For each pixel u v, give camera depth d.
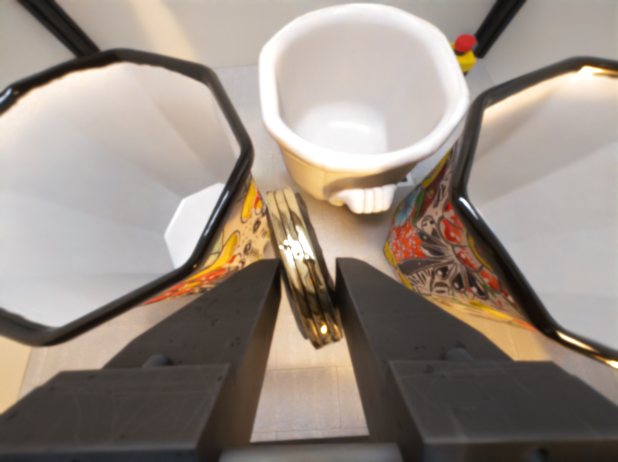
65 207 0.235
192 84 0.202
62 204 0.232
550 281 0.270
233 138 0.179
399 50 0.292
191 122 0.250
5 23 0.354
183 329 0.057
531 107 0.205
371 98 0.377
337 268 0.104
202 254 0.136
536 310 0.123
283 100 0.317
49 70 0.189
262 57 0.247
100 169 0.258
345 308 0.083
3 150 0.188
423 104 0.285
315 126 0.418
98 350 0.357
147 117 0.250
